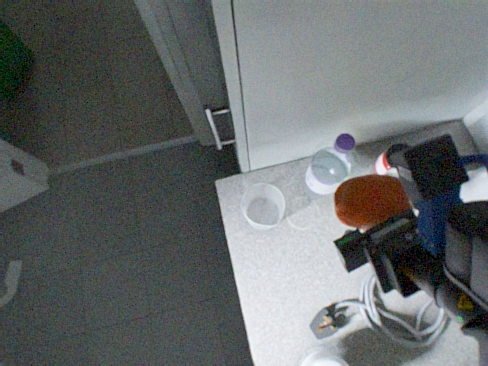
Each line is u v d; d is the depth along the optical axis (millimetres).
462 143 771
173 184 1723
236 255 718
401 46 445
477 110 737
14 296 1591
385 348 652
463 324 239
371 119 662
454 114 754
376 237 333
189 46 1073
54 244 1657
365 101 577
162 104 1871
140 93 1899
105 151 1798
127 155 1783
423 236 298
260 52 385
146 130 1826
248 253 718
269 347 661
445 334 655
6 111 1902
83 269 1613
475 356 643
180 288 1565
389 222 340
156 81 1918
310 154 775
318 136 679
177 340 1498
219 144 669
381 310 666
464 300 258
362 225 382
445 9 396
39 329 1541
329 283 692
